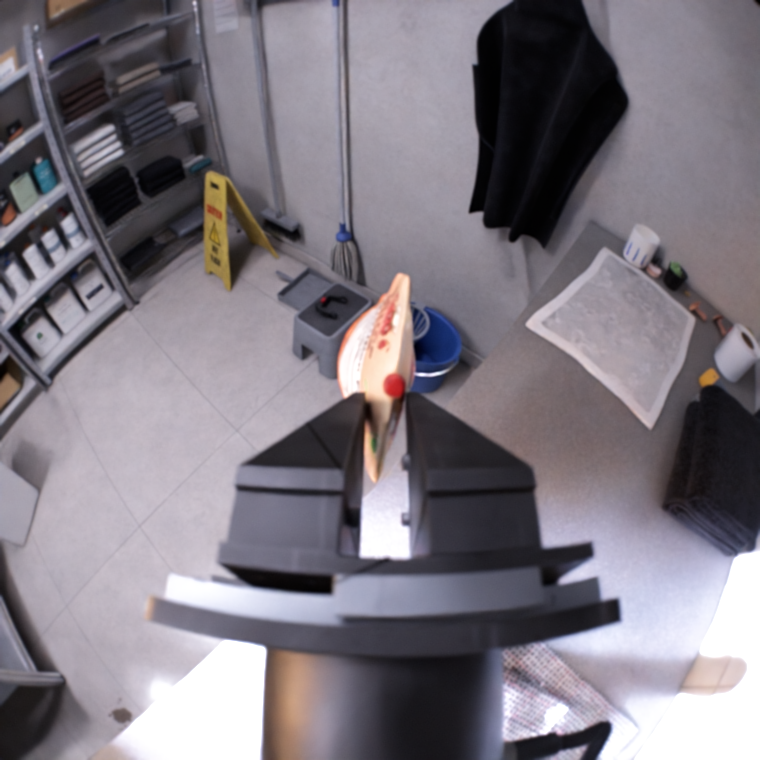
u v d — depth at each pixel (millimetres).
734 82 292
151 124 1361
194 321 1855
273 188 1672
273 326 1830
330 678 58
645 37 387
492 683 63
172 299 1950
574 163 779
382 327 171
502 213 1015
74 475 1369
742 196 489
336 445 100
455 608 62
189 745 284
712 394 480
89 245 1454
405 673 58
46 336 1541
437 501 80
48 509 1260
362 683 57
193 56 1302
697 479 408
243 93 1359
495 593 63
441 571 67
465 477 81
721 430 434
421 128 1035
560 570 71
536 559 67
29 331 1421
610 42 466
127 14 880
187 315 1879
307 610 66
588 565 436
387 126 1106
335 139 1289
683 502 428
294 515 78
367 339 203
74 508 1284
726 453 411
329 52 967
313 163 1466
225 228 1708
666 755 189
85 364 1709
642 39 398
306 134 1356
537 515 77
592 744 63
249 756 289
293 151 1482
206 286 1997
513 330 654
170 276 2060
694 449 454
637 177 698
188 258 2146
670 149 574
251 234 2054
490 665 65
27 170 1103
